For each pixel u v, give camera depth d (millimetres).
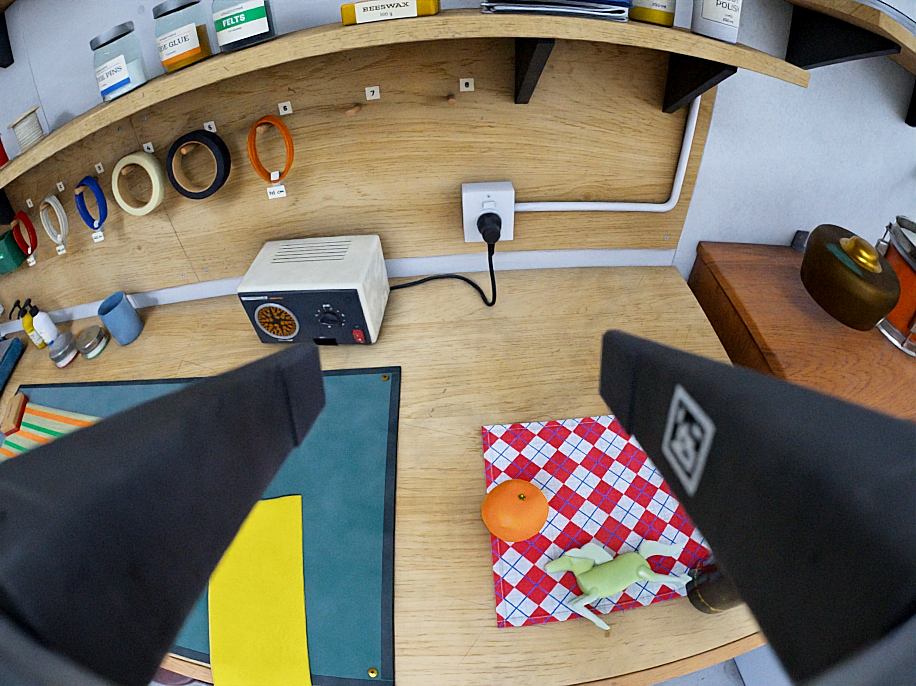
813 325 547
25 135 332
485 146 558
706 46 301
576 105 512
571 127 537
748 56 301
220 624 351
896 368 471
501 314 670
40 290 644
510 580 399
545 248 696
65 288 655
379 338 646
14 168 299
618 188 611
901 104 413
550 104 511
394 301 702
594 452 496
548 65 469
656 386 75
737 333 616
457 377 590
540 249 697
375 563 415
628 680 315
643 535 419
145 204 522
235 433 64
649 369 79
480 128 537
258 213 608
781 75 308
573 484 470
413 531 445
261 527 437
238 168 545
